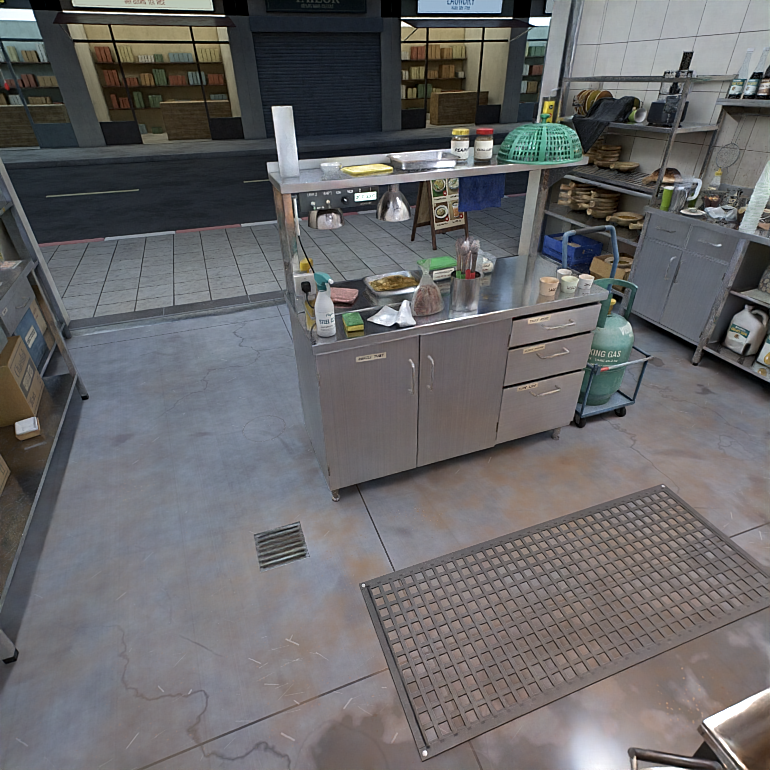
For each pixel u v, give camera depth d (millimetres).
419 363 1926
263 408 2849
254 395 2965
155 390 3034
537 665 1604
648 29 3567
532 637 1681
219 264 5009
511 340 2031
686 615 1737
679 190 3029
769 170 2560
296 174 1772
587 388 2456
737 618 1727
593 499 2205
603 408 2613
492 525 2089
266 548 2016
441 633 1692
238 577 1900
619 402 2656
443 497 2230
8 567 1749
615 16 3800
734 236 2761
